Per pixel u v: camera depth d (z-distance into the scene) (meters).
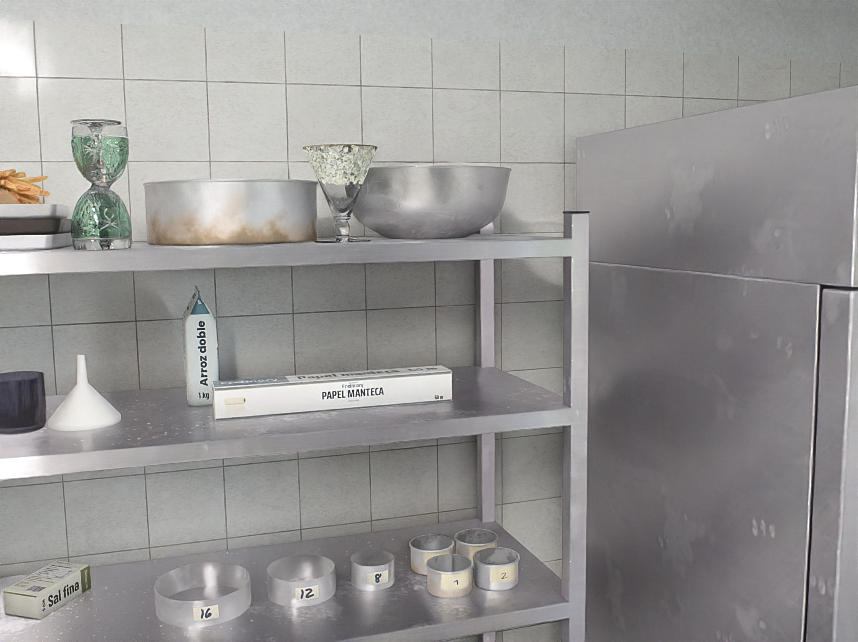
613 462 1.700
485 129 1.775
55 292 1.553
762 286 1.252
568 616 1.443
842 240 1.099
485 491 1.820
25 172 1.515
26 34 1.491
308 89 1.654
